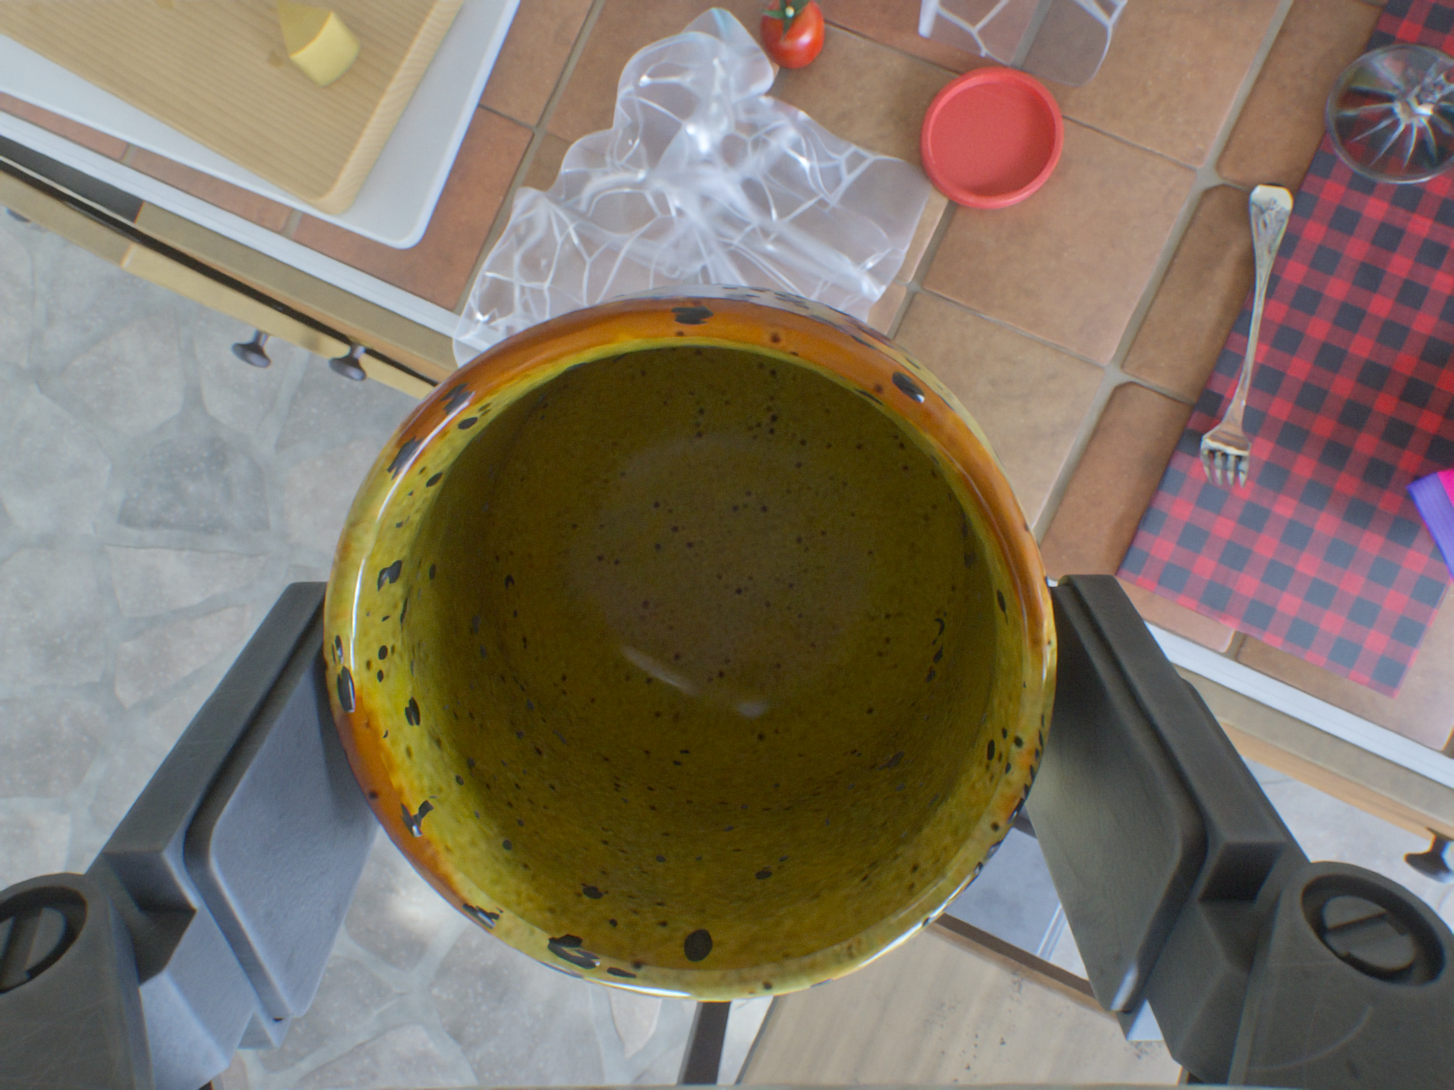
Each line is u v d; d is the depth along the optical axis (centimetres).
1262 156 40.4
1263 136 40.4
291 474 142.4
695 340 8.4
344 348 73.5
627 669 16.1
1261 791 8.4
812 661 16.0
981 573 12.0
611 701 15.8
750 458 15.8
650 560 16.3
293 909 8.7
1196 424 40.0
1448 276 39.1
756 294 9.4
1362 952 6.5
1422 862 58.8
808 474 15.7
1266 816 7.2
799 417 15.2
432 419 8.4
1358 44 40.0
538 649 15.3
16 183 51.0
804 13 39.8
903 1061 40.6
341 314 48.3
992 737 9.2
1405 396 39.1
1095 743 9.0
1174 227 40.8
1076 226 41.1
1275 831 7.1
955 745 11.0
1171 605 40.2
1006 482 8.2
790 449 15.6
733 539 16.2
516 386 8.7
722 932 10.1
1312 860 125.3
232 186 45.5
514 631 14.9
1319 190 39.7
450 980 137.7
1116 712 8.5
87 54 43.5
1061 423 40.9
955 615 14.2
